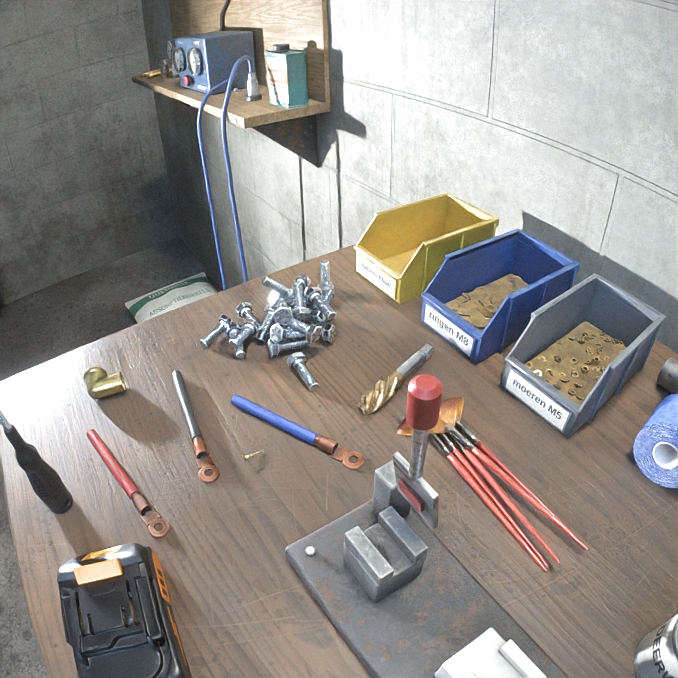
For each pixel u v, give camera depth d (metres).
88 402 0.479
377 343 0.538
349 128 0.937
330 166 1.057
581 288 0.484
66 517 0.372
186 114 1.804
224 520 0.376
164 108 2.059
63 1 1.618
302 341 0.528
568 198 0.579
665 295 0.502
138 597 0.281
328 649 0.293
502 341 0.506
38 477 0.342
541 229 0.641
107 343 0.553
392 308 0.586
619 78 0.437
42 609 0.303
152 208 2.496
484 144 0.666
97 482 0.402
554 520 0.348
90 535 0.360
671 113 0.402
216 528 0.370
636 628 0.275
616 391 0.460
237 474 0.412
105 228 2.400
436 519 0.280
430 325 0.550
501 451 0.419
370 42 0.770
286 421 0.443
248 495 0.395
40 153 1.980
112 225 2.414
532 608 0.304
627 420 0.434
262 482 0.405
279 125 0.980
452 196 0.658
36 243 2.209
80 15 1.706
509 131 0.616
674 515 0.345
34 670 0.934
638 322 0.471
